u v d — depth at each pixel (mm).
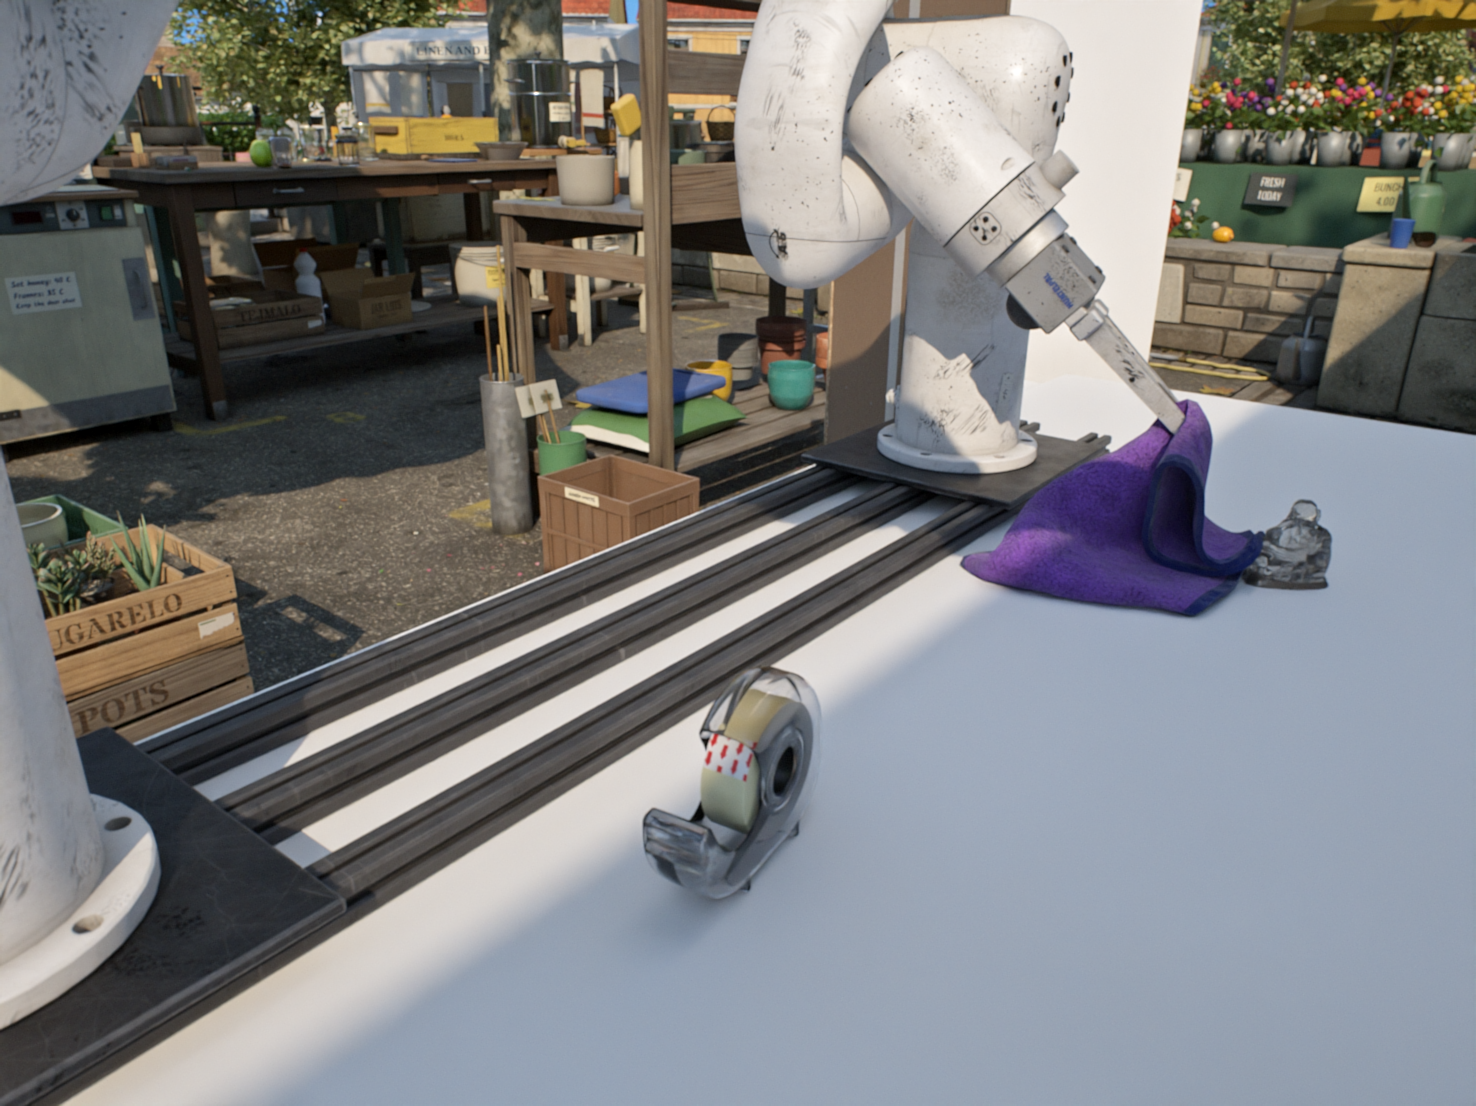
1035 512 687
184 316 4213
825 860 431
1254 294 4997
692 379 3048
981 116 650
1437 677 577
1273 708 545
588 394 2880
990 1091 329
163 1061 337
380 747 468
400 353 5079
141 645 1708
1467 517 809
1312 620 641
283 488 3258
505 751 502
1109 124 1220
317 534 2908
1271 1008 361
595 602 655
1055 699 551
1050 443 888
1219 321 5124
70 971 328
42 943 334
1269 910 406
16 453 3563
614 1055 341
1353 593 678
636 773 486
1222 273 5061
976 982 371
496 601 607
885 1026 353
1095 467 692
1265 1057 342
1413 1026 355
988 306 779
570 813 458
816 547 719
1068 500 694
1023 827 452
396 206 5137
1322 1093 330
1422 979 374
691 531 712
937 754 503
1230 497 847
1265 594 675
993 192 646
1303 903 410
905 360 833
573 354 5093
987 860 432
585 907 404
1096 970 377
